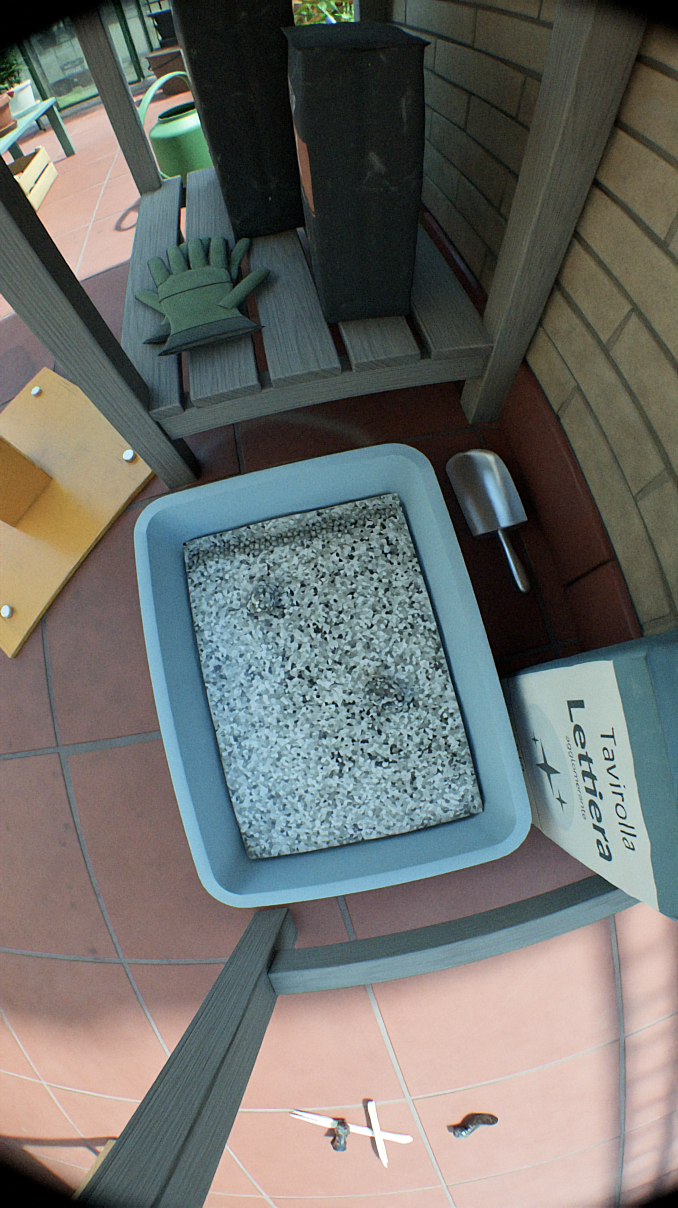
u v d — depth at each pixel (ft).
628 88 0.469
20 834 1.655
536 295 1.238
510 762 1.377
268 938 1.329
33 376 2.208
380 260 1.230
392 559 1.755
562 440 1.546
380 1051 1.426
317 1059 1.416
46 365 2.222
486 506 1.936
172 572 1.690
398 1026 1.460
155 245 1.702
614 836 0.928
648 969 1.467
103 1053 1.379
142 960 1.536
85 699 1.794
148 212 1.797
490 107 0.953
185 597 1.743
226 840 1.472
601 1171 1.055
